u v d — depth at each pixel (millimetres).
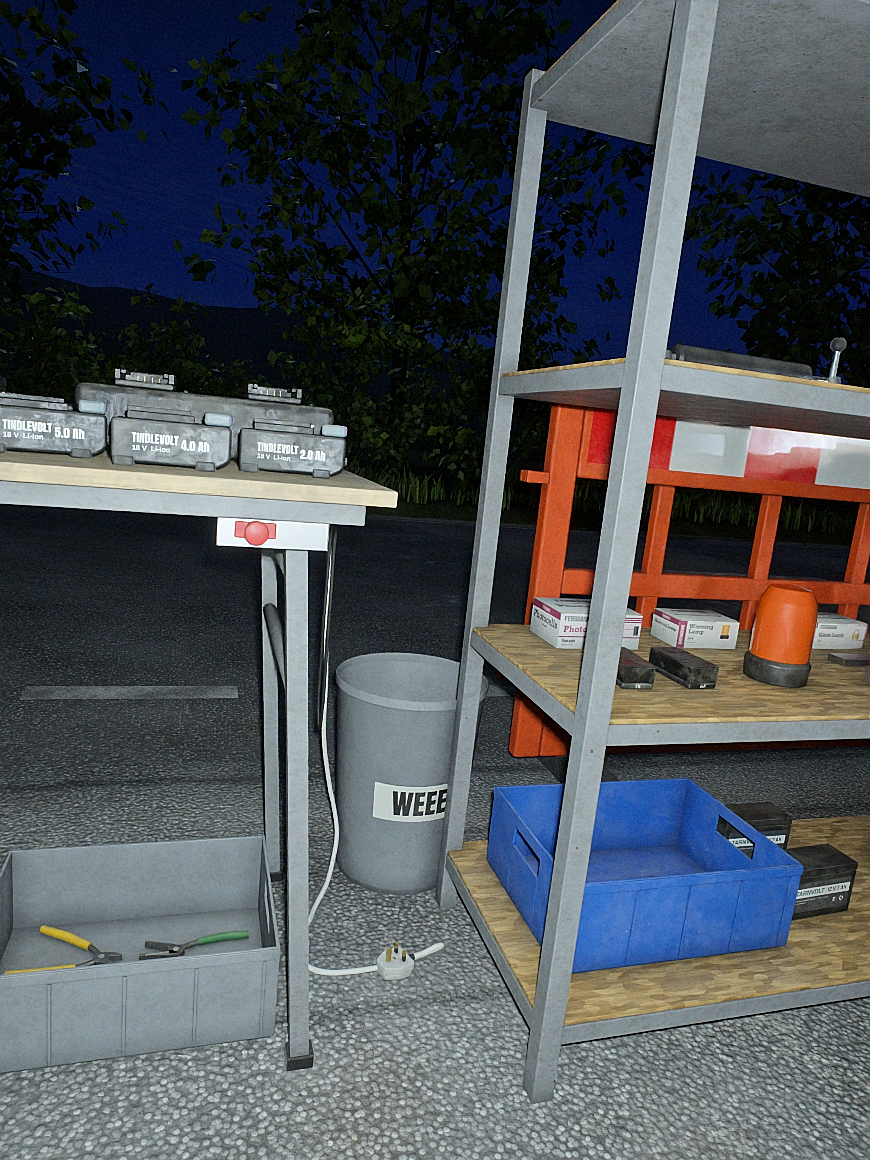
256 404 1045
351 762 1421
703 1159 963
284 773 1898
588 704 908
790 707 1044
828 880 1294
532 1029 1021
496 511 1278
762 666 1146
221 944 1247
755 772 2198
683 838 1456
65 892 1247
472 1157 934
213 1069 1022
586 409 1740
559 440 1735
